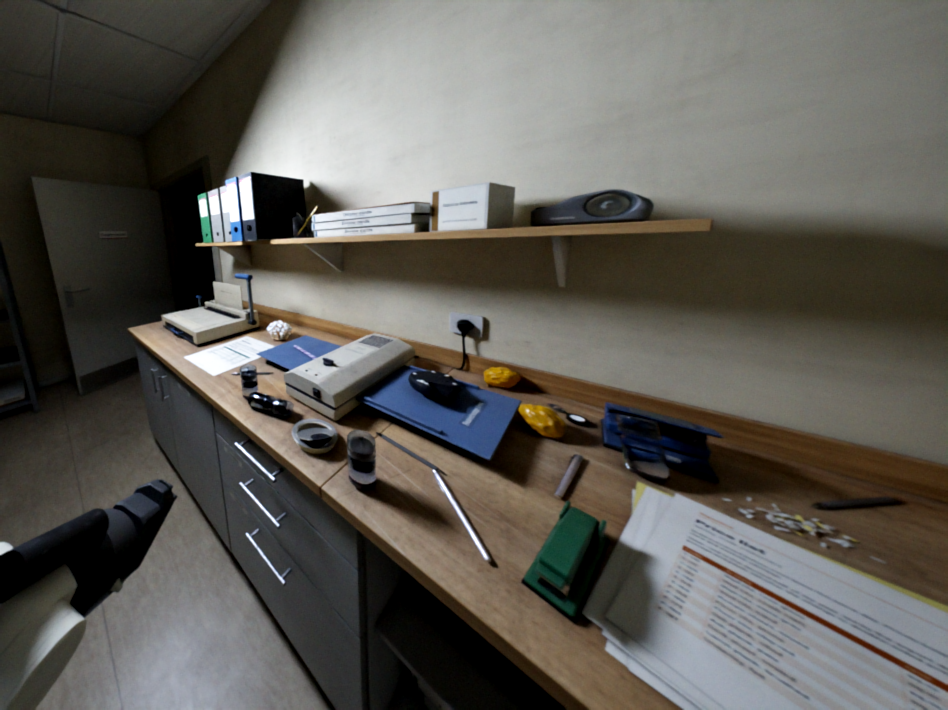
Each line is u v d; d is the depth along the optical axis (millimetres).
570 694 252
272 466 618
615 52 552
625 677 259
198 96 1718
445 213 623
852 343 436
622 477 461
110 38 1324
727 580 320
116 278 2251
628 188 569
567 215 517
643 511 403
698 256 523
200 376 883
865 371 432
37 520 1146
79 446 1563
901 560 334
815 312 452
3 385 2027
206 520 1111
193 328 1166
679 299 547
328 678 599
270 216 1074
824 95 419
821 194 433
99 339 2174
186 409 1004
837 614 289
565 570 304
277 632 785
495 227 593
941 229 380
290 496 584
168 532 1072
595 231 443
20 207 2091
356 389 668
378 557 503
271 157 1333
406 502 437
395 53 849
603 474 468
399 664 620
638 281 581
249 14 1225
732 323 509
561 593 313
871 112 399
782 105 443
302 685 690
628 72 545
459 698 433
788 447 475
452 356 854
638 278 580
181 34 1323
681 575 327
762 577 322
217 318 1300
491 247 756
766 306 482
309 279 1288
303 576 602
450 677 454
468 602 316
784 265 464
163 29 1287
